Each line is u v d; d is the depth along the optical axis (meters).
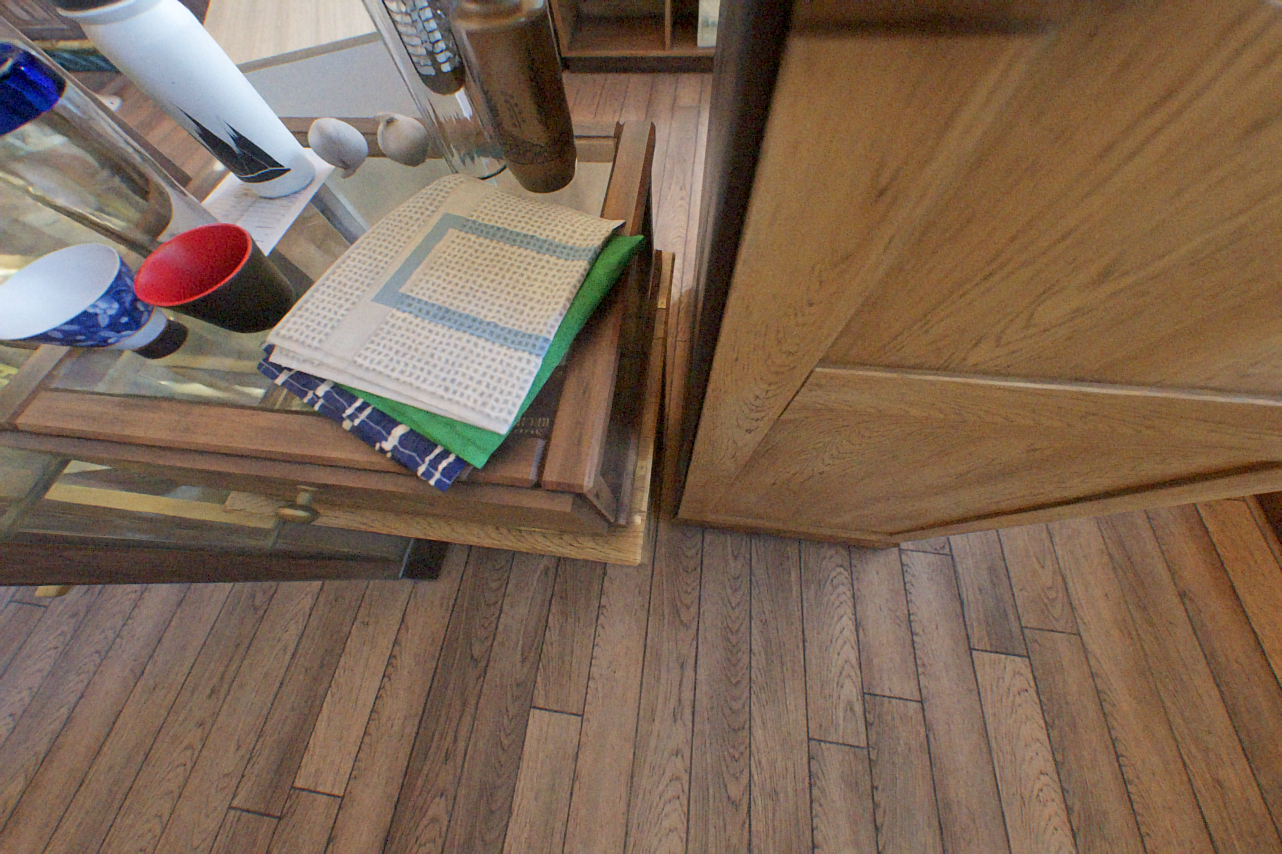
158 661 1.008
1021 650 0.915
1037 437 0.316
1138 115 0.118
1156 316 0.191
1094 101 0.116
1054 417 0.282
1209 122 0.118
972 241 0.165
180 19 0.296
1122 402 0.253
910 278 0.187
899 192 0.142
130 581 0.447
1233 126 0.118
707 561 1.035
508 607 1.015
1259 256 0.156
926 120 0.120
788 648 0.942
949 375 0.254
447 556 1.078
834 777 0.839
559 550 0.459
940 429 0.324
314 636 1.012
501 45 0.271
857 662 0.923
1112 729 0.846
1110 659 0.898
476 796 0.859
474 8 0.260
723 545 1.050
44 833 0.874
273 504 0.503
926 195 0.142
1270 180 0.130
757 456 0.471
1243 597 0.934
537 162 0.347
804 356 0.248
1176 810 0.788
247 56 0.775
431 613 1.020
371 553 0.926
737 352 0.253
